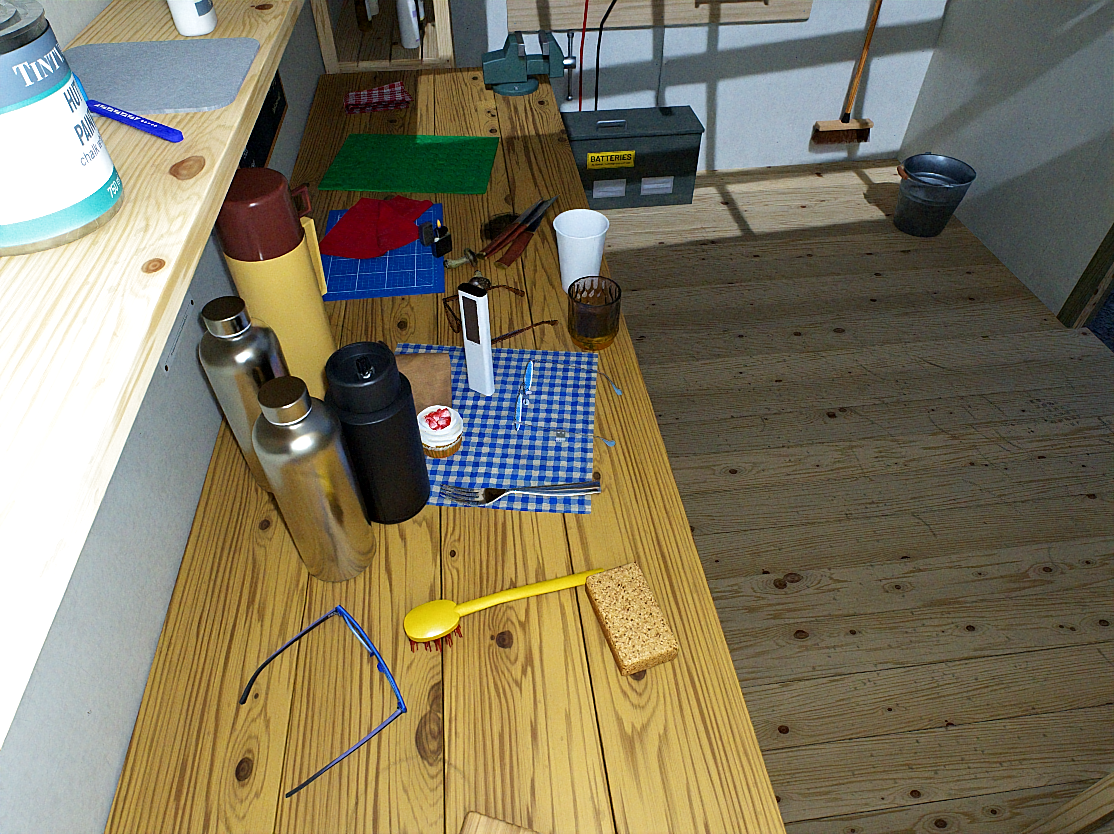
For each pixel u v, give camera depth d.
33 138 0.404
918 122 3.338
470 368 1.020
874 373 2.415
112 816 0.654
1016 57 2.714
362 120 1.725
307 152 1.605
